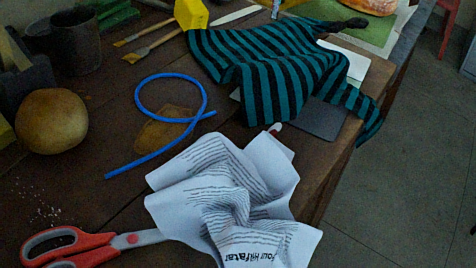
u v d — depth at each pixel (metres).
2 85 0.379
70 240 0.326
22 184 0.365
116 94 0.493
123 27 0.634
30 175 0.376
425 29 1.069
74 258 0.302
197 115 0.458
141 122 0.456
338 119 0.493
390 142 1.675
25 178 0.371
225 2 0.744
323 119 0.490
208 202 0.351
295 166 0.426
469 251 1.234
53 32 0.466
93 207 0.357
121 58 0.559
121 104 0.478
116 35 0.611
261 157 0.376
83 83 0.505
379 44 0.764
